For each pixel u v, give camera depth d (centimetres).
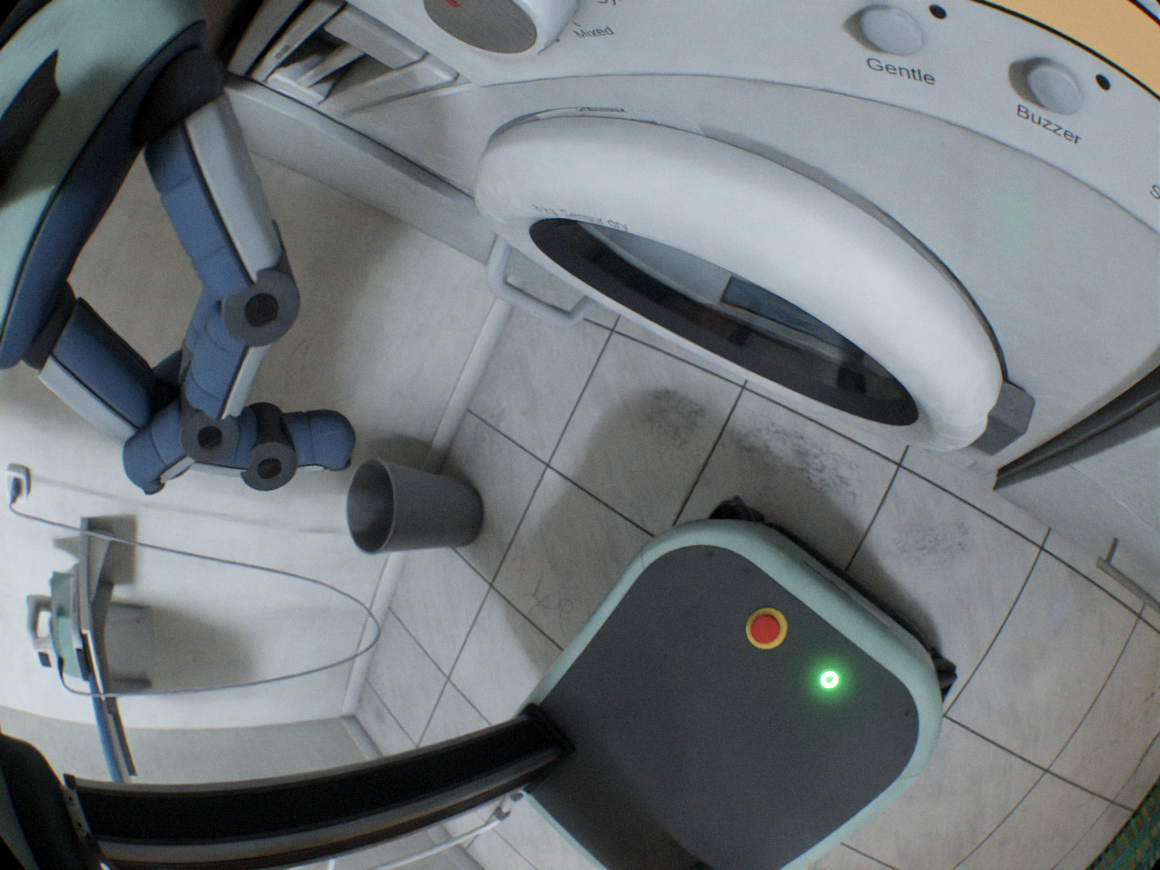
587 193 22.5
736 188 18.5
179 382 9.8
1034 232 11.0
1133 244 6.6
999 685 49.8
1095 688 36.5
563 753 60.6
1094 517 26.7
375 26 17.1
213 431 9.1
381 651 128.7
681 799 51.4
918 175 13.4
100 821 11.5
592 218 24.0
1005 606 52.8
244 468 11.4
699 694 53.8
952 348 19.5
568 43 15.1
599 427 99.8
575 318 58.0
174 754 73.3
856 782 40.3
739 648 52.4
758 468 81.1
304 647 111.5
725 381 86.8
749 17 9.9
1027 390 22.6
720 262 21.8
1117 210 6.3
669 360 93.6
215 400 8.7
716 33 11.3
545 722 63.8
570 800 59.8
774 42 10.5
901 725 39.6
